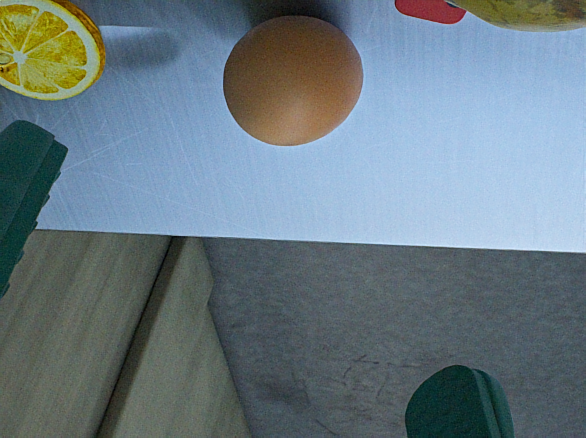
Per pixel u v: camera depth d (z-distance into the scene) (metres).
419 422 0.179
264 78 0.256
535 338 1.826
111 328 1.361
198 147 0.347
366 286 1.766
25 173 0.129
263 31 0.267
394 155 0.335
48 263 1.135
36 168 0.131
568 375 1.923
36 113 0.345
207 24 0.298
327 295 1.809
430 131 0.323
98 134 0.350
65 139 0.355
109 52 0.314
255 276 1.794
